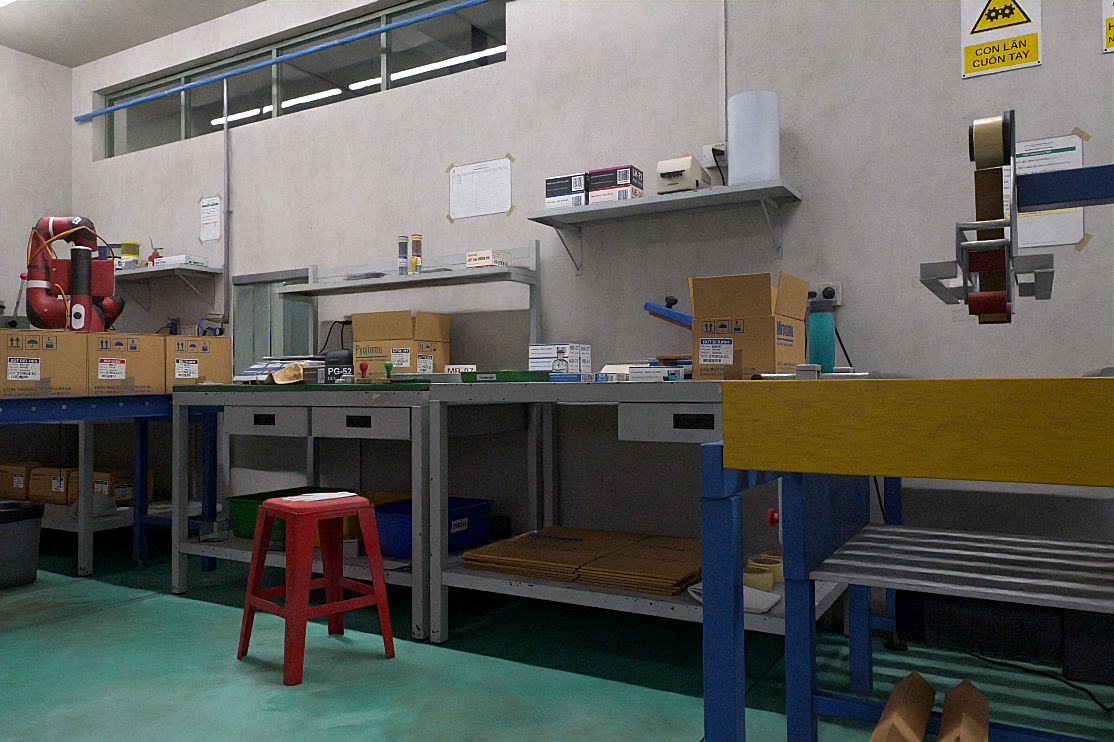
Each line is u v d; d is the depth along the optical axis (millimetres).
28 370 2740
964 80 2409
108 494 3747
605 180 2803
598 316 3007
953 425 931
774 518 1676
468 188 3313
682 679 2148
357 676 2189
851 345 2557
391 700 2020
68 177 4729
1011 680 2133
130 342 3052
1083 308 2253
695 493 2808
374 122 3576
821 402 1004
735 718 1073
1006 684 2105
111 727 1879
